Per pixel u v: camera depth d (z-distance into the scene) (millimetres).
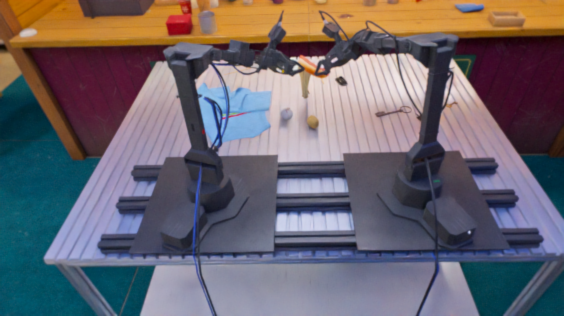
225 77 1713
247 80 1684
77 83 2329
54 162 2723
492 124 1369
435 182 988
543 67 2137
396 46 932
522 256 976
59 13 2324
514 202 1069
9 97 3439
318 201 1072
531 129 2435
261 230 995
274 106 1518
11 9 2065
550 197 2280
